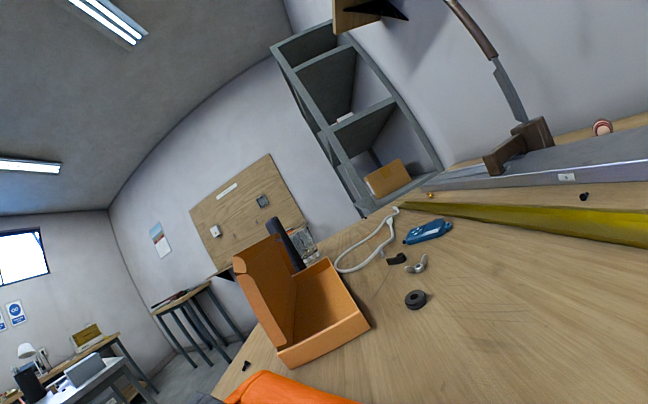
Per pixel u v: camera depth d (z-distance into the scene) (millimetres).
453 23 281
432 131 662
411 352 91
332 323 165
